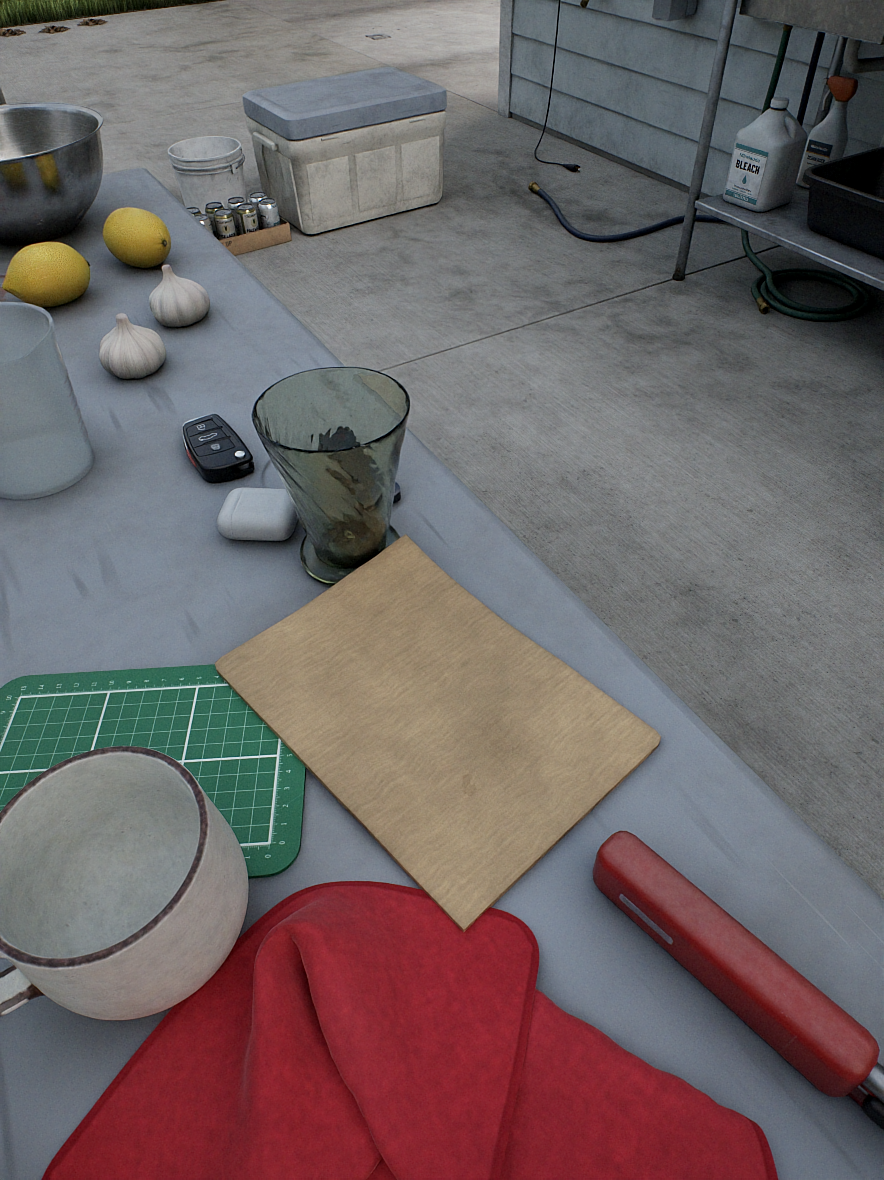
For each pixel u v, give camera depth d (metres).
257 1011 0.310
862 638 1.449
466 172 3.235
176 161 2.726
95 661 0.475
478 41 4.875
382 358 2.197
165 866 0.368
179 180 2.785
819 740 1.298
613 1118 0.300
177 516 0.569
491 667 0.460
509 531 0.554
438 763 0.414
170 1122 0.308
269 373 0.706
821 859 0.379
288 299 2.464
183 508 0.575
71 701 0.451
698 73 2.771
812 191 2.076
